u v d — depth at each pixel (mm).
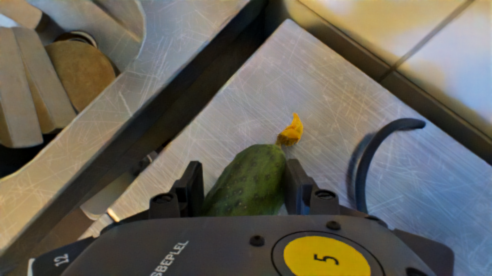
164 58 232
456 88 202
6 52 293
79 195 237
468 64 180
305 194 125
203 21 238
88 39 371
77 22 378
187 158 203
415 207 192
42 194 211
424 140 201
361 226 83
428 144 200
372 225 84
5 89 287
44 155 217
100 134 219
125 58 365
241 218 89
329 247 70
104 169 241
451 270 84
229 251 69
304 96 211
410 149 200
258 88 213
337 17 231
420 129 203
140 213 116
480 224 188
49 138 345
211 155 203
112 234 81
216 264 64
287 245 71
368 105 208
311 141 203
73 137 220
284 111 209
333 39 257
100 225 195
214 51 254
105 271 64
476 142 232
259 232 78
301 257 66
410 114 205
